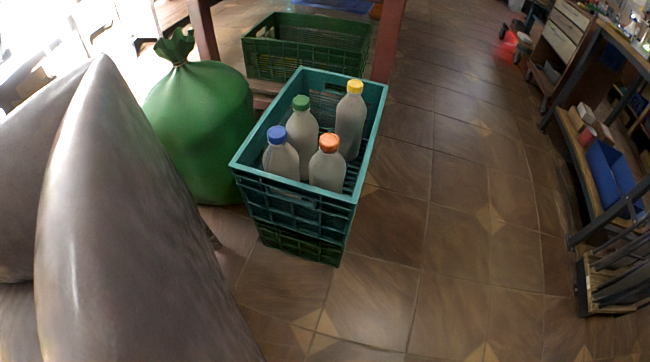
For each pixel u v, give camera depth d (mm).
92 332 90
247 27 1897
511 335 678
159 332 142
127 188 209
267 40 930
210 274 368
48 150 226
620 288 530
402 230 925
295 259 845
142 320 131
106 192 167
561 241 895
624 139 1488
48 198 137
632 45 559
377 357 665
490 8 3089
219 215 922
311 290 786
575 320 670
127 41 1409
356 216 952
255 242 873
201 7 743
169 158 466
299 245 766
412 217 959
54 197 134
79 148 162
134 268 158
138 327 123
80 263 111
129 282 142
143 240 196
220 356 211
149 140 349
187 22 2035
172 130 601
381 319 737
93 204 145
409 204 992
